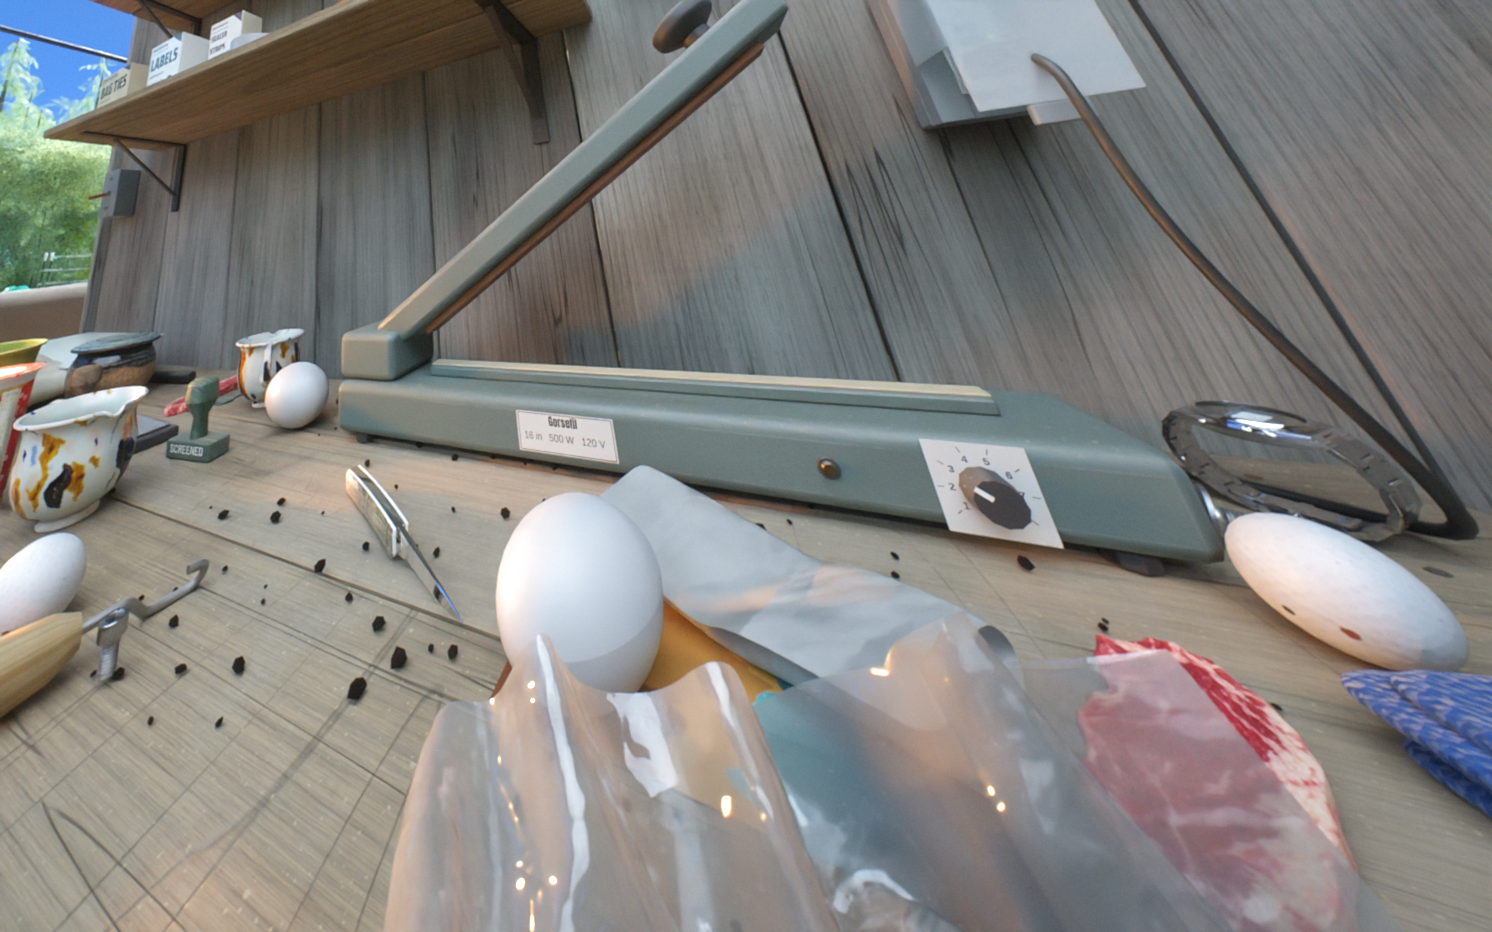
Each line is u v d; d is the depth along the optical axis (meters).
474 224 0.594
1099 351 0.323
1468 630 0.167
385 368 0.418
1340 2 0.308
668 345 0.454
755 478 0.269
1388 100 0.290
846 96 0.430
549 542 0.179
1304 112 0.304
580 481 0.319
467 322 0.566
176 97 0.704
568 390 0.352
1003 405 0.262
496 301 0.553
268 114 0.835
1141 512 0.202
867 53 0.430
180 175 0.963
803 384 0.296
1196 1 0.339
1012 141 0.369
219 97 0.722
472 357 0.551
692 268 0.459
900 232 0.389
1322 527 0.171
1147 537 0.200
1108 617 0.185
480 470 0.347
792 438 0.265
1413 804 0.124
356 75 0.685
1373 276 0.278
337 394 0.556
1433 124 0.281
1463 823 0.120
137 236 1.000
